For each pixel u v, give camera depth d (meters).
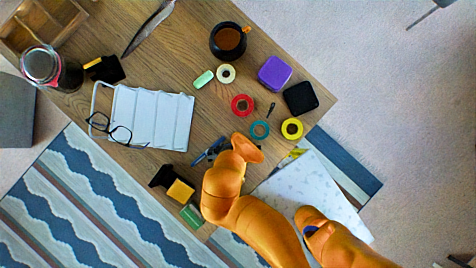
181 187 0.920
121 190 1.751
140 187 1.745
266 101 0.958
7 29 0.969
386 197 1.684
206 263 1.738
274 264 0.426
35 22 0.980
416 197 1.676
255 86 0.958
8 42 0.984
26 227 1.785
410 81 1.661
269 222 0.456
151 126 0.960
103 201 1.758
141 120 0.961
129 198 1.750
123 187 1.750
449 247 1.675
